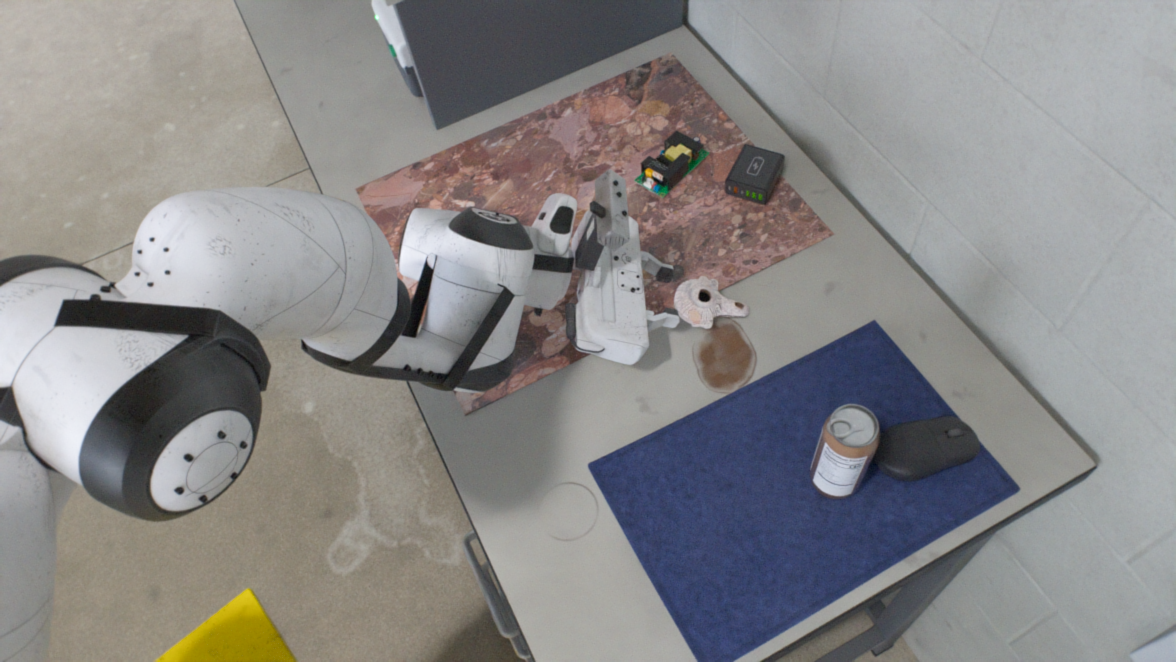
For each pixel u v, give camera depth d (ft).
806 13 3.379
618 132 3.982
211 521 6.427
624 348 3.038
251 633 3.158
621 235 2.822
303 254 1.872
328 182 4.001
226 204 1.780
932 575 4.114
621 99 4.097
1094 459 2.987
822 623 2.740
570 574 2.902
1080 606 3.475
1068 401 2.976
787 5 3.477
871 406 3.113
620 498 3.017
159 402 1.538
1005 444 3.000
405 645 5.800
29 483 1.590
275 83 4.417
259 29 4.672
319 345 2.189
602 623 2.806
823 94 3.536
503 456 3.162
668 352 3.332
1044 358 2.991
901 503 2.910
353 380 6.975
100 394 1.547
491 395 3.295
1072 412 2.983
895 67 3.026
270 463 6.642
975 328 3.285
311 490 6.485
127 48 9.625
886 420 3.078
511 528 3.010
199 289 1.725
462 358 2.648
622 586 2.864
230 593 6.113
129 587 6.211
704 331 3.367
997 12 2.497
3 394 1.584
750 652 2.714
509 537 2.993
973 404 3.092
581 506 3.028
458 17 3.697
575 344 3.012
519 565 2.936
